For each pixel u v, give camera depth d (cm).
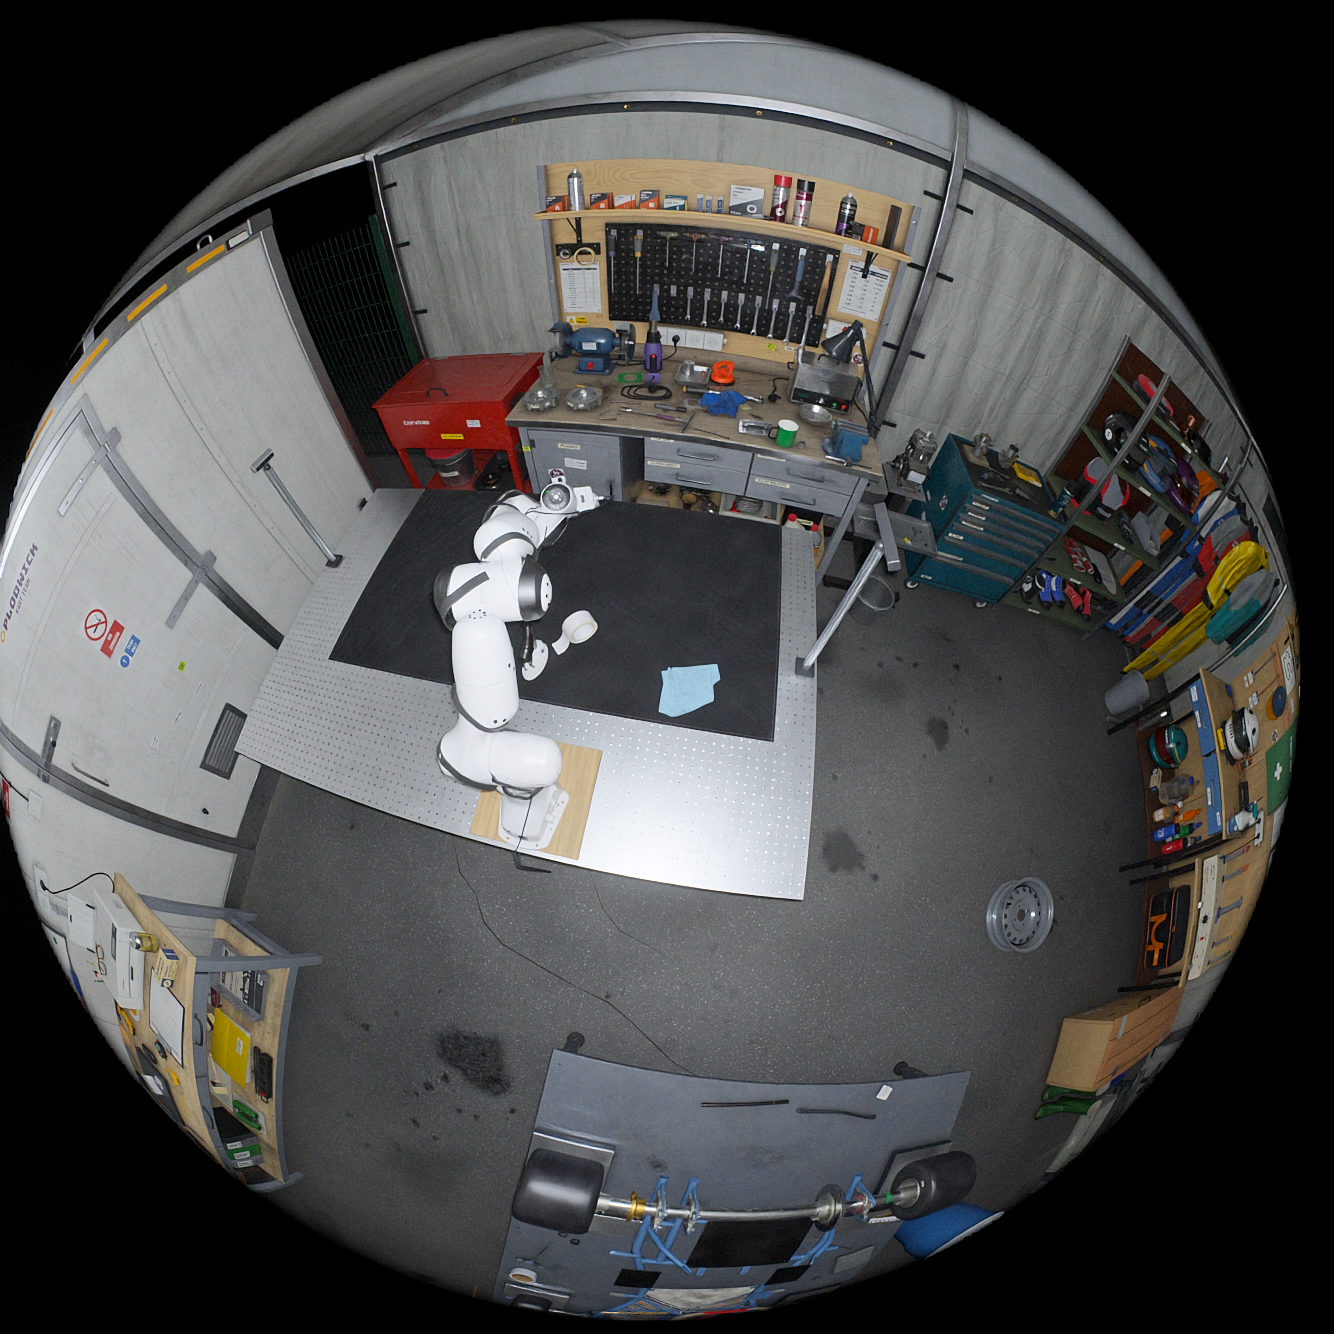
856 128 71.0
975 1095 110.6
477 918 160.5
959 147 55.7
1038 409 154.3
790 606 145.0
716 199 116.6
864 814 180.1
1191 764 139.7
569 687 131.2
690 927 160.6
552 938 158.0
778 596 146.7
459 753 80.0
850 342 132.2
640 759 121.5
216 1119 59.1
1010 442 178.6
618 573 150.6
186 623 119.5
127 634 91.3
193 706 127.5
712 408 164.6
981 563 196.9
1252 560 71.3
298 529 172.1
